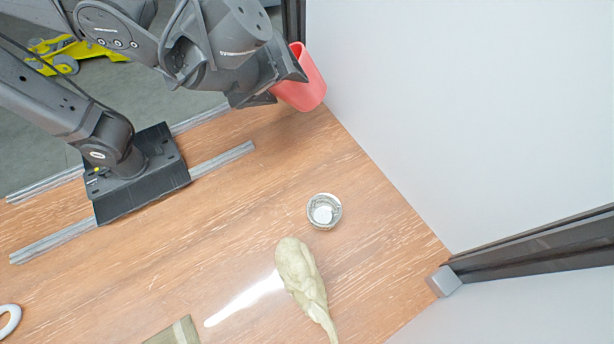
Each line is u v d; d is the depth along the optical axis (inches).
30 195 21.26
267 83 14.21
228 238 19.96
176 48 11.40
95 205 20.12
